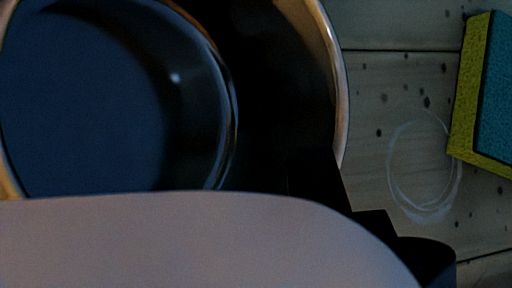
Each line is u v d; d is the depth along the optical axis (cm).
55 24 27.3
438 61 41.6
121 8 29.0
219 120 31.0
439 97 41.2
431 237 39.2
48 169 26.4
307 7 26.7
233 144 31.0
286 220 5.2
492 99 40.5
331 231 5.1
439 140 40.7
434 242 8.6
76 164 27.0
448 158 40.9
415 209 38.8
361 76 37.8
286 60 29.2
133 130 28.6
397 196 38.1
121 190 27.9
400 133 38.9
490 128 40.0
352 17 38.0
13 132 25.8
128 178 28.2
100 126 27.8
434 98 40.9
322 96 27.8
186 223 5.1
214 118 30.9
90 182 27.2
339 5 37.6
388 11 39.7
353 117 37.0
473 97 40.7
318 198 9.5
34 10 26.9
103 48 28.3
